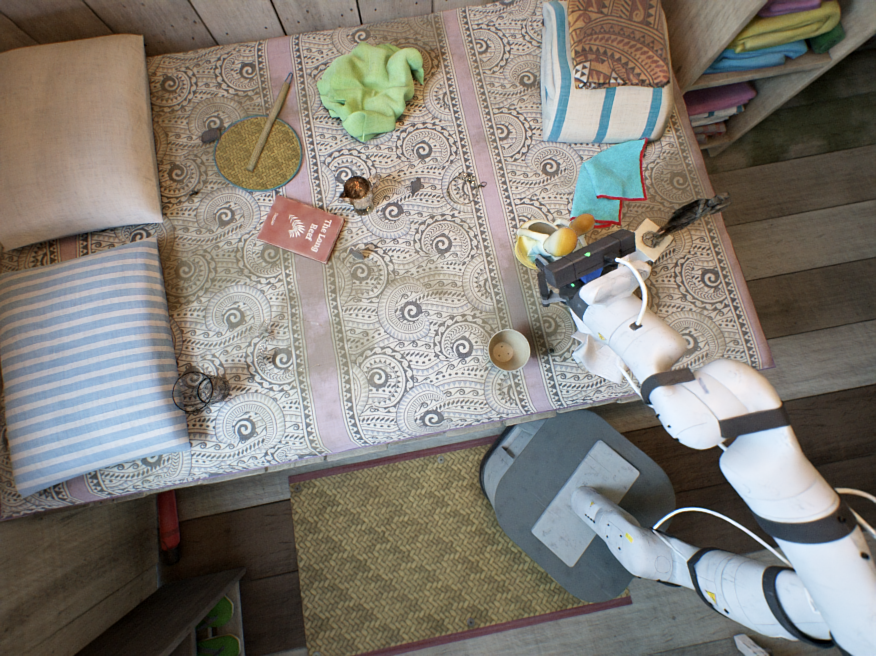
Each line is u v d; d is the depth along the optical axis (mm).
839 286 1423
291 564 1255
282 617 1228
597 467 1014
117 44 877
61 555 950
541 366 837
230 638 1150
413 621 1224
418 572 1248
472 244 889
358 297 866
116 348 739
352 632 1218
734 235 1458
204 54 977
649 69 837
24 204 791
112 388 723
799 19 934
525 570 1250
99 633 1010
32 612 869
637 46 849
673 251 885
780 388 1357
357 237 891
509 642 1217
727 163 1511
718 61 1024
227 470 822
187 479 818
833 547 315
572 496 997
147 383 743
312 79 963
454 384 830
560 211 899
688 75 1018
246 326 852
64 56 843
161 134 937
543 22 991
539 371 836
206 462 807
